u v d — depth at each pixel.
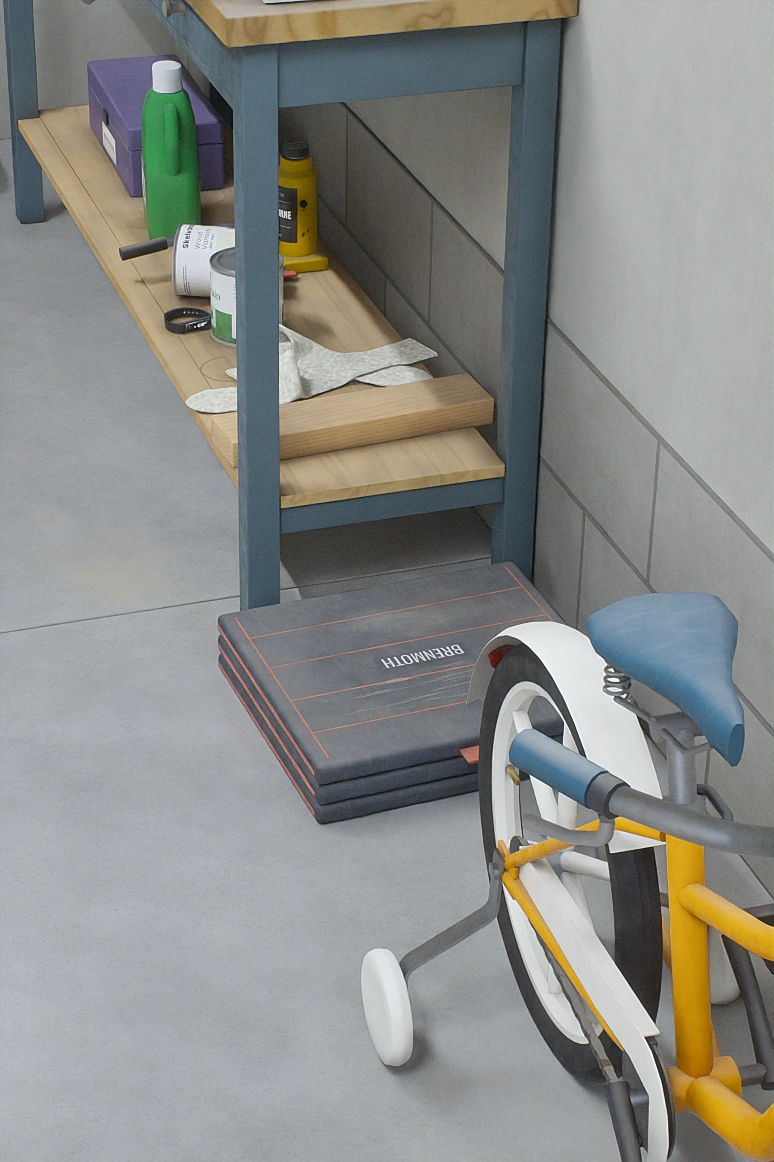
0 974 2.720
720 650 2.145
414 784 2.987
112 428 3.862
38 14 4.852
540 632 2.482
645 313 2.970
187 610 3.392
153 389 3.983
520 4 2.993
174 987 2.706
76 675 3.246
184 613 3.386
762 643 2.782
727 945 2.341
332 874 2.885
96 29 4.904
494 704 2.640
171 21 3.254
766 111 2.596
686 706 2.105
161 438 3.835
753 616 2.794
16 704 3.184
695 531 2.911
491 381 3.500
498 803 2.704
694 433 2.888
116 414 3.904
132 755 3.089
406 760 2.963
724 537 2.837
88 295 4.298
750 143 2.642
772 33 2.558
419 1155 2.488
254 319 3.112
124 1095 2.556
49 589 3.435
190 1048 2.620
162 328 3.704
